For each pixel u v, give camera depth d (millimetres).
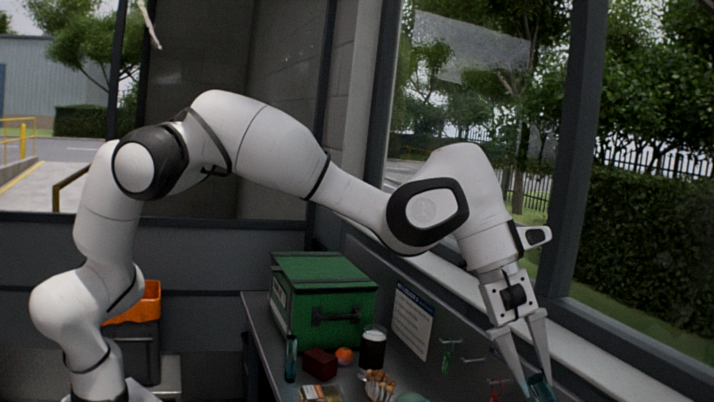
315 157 671
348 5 1908
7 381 1784
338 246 1902
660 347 721
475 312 1029
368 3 1803
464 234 639
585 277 5720
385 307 1369
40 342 1830
